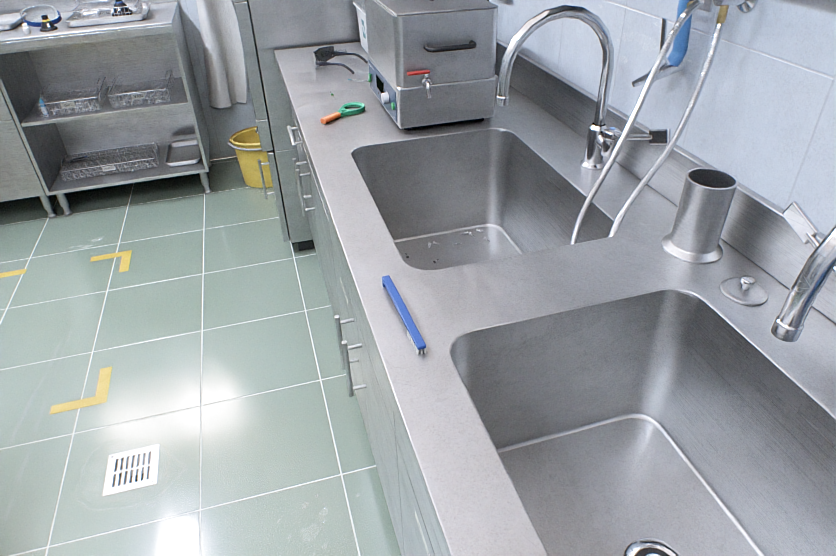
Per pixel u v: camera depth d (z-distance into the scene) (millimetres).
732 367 821
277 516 1572
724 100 950
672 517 865
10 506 1606
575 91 1359
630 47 1160
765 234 898
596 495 899
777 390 749
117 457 1739
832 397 696
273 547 1499
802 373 731
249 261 2598
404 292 891
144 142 3311
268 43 2104
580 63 1348
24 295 2427
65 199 2950
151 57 3074
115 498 1625
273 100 2224
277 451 1749
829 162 788
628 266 933
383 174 1412
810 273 509
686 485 909
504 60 1049
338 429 1813
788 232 855
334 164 1276
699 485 908
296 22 2091
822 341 778
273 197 3094
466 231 1552
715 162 997
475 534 567
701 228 910
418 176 1441
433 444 657
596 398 978
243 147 3043
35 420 1864
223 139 3467
